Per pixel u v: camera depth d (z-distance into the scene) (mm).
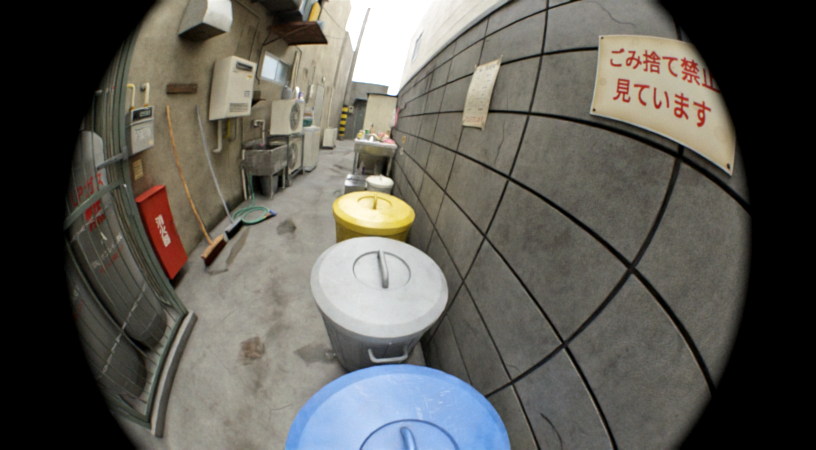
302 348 851
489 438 243
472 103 653
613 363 152
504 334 448
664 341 75
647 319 118
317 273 584
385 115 3137
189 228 1008
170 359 348
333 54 3916
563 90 268
